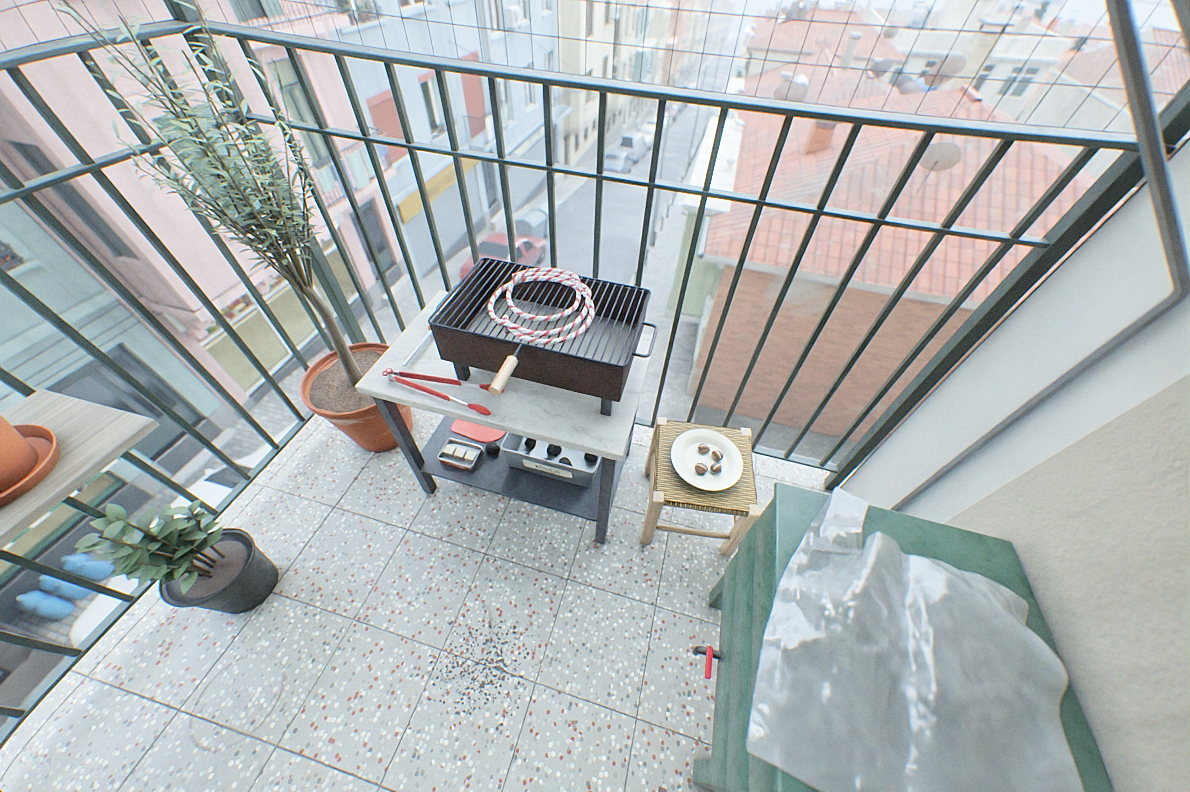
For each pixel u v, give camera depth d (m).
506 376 0.753
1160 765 0.490
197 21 0.895
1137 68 0.435
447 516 1.303
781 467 1.471
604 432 0.902
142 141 0.864
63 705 0.983
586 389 0.864
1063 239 0.747
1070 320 0.721
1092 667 0.579
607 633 1.112
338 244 1.226
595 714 1.000
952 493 0.885
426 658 1.059
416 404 0.940
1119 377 0.627
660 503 1.066
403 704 0.998
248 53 0.904
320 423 1.509
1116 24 0.420
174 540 0.936
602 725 0.988
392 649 1.068
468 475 1.230
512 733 0.972
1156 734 0.501
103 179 0.819
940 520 0.901
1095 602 0.591
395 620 1.111
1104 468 0.617
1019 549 0.713
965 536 0.716
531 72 0.786
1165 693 0.502
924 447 1.006
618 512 1.337
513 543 1.258
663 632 1.119
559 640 1.097
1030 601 0.653
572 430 0.902
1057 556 0.652
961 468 0.876
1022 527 0.716
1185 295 0.563
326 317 1.109
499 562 1.220
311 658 1.051
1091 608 0.594
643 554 1.253
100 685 1.009
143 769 0.919
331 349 1.433
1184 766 0.468
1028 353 0.784
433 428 1.516
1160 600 0.526
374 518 1.289
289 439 1.344
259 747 0.944
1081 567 0.617
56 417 0.753
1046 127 0.674
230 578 1.028
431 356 1.028
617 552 1.254
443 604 1.141
